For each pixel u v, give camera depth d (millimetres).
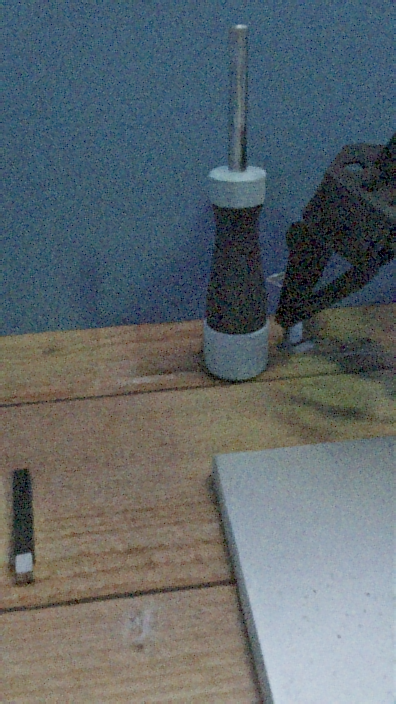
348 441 300
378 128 396
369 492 269
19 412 352
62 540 267
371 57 373
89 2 339
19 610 236
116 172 388
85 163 382
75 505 286
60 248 408
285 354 402
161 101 370
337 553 240
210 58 362
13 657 219
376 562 235
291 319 380
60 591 244
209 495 289
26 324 432
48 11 339
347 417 340
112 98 366
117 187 393
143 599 239
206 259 426
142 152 384
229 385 371
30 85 356
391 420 336
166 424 339
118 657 218
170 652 219
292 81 374
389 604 219
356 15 360
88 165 383
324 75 375
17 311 426
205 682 209
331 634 209
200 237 417
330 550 241
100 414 348
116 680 211
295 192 410
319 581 228
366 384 368
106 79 360
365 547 242
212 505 283
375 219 275
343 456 291
